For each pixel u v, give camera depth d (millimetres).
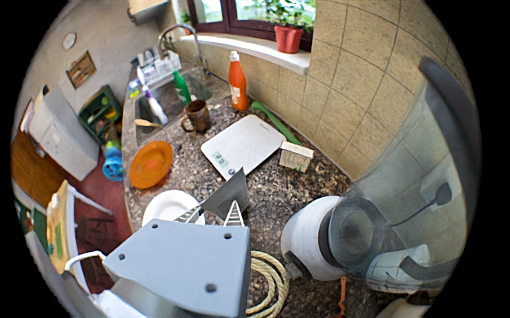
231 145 437
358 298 169
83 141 1344
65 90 823
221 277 62
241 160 405
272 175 393
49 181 905
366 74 186
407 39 67
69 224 456
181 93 805
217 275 64
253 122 485
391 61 124
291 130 478
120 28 988
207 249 86
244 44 433
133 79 1051
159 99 848
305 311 186
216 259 77
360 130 269
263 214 337
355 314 138
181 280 57
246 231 107
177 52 1207
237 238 99
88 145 1471
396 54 106
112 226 1106
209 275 63
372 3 72
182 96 824
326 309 177
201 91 772
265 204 351
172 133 516
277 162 404
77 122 1237
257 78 492
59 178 1301
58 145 830
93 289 515
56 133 737
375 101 200
